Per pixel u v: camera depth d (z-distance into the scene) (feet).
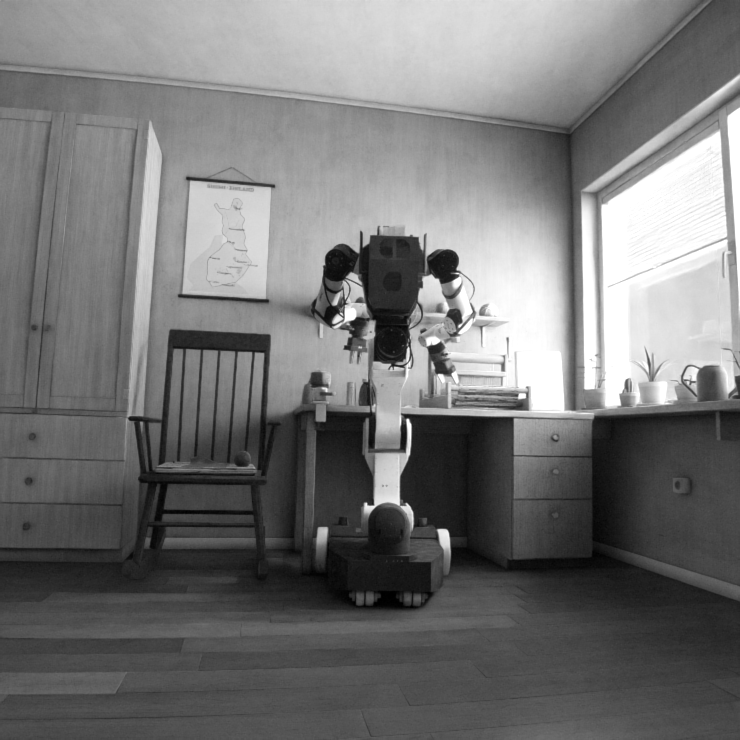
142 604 6.830
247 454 8.330
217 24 9.358
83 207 9.174
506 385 10.434
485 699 4.571
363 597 7.012
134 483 9.703
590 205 11.863
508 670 5.167
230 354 10.643
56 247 9.022
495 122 12.043
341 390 10.948
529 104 11.493
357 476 10.845
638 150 10.045
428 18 9.134
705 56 8.422
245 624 6.266
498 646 5.782
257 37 9.680
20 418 8.686
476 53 9.971
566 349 11.866
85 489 8.759
